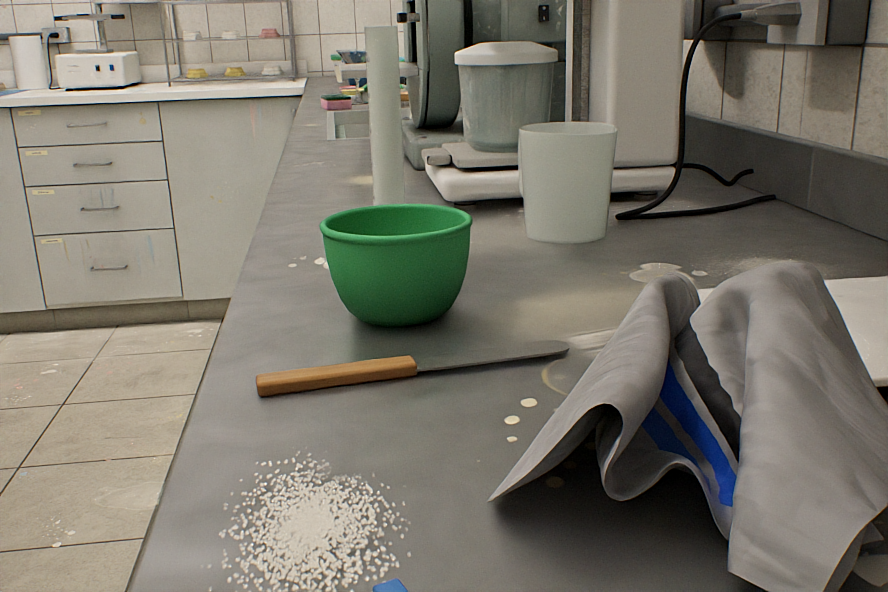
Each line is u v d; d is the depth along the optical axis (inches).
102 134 120.49
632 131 37.58
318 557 13.60
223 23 139.22
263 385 19.45
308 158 54.74
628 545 13.66
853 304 22.31
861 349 19.34
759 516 12.34
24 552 74.64
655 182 38.41
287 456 16.83
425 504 15.00
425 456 16.66
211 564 13.50
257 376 19.85
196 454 17.02
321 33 141.58
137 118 120.44
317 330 23.74
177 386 108.45
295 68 141.20
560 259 29.99
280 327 24.07
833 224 33.68
